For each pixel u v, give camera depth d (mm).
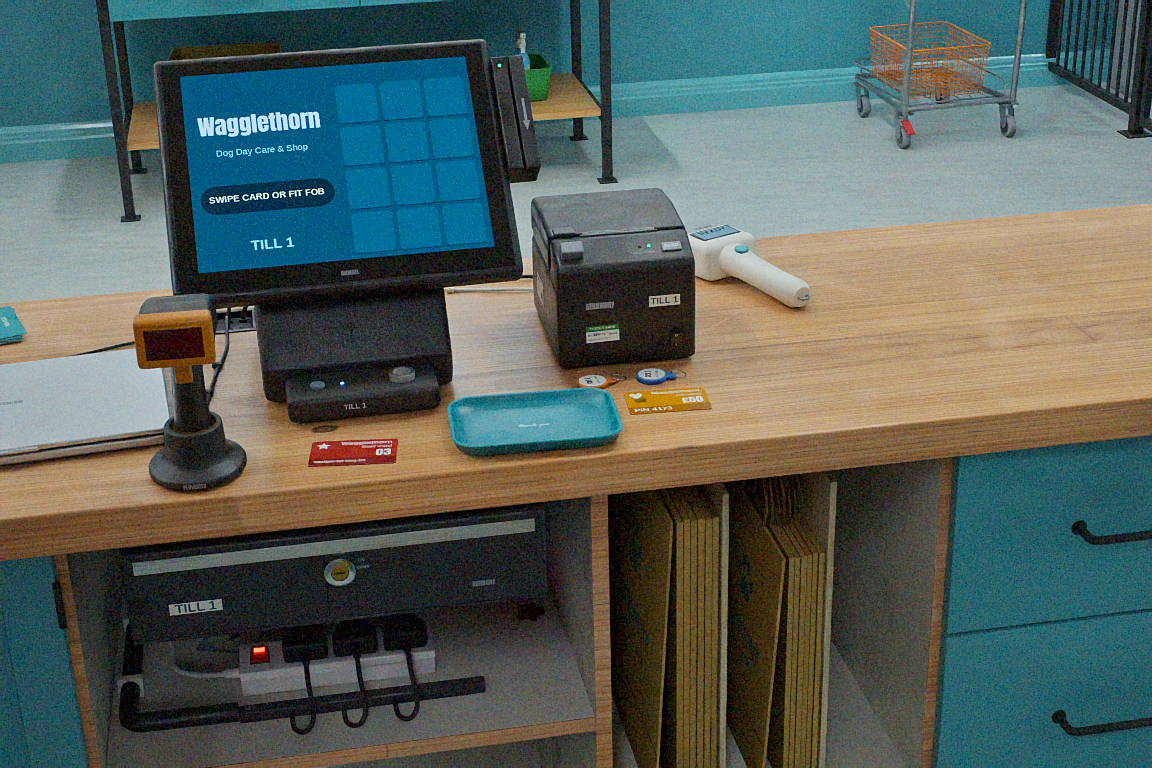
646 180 5602
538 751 2427
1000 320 1987
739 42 6285
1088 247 2201
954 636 1913
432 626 2065
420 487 1673
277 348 1810
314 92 1852
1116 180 5488
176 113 1823
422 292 1846
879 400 1797
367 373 1814
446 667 1984
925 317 2001
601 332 1866
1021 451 1831
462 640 2035
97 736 1790
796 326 1985
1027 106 6302
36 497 1643
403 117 1854
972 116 6198
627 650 2088
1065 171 5585
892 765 2052
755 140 5987
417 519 1697
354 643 1945
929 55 6441
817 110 6319
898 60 5914
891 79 6115
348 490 1660
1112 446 1850
